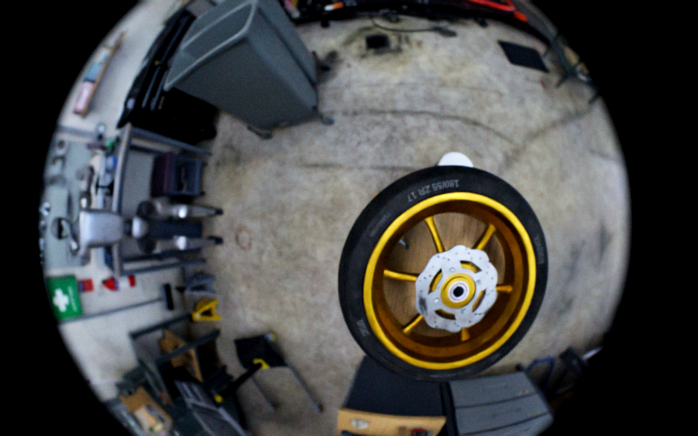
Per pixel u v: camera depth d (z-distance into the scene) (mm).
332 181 1263
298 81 877
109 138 853
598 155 616
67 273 547
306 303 1314
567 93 682
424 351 473
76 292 563
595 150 627
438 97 1061
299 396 1347
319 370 1291
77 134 544
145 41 801
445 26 979
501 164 957
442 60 1032
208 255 1590
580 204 736
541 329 821
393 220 470
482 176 399
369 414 676
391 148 1158
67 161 508
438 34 1019
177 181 1653
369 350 472
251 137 1455
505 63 873
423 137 1101
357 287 489
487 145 981
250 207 1444
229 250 1509
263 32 539
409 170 1130
